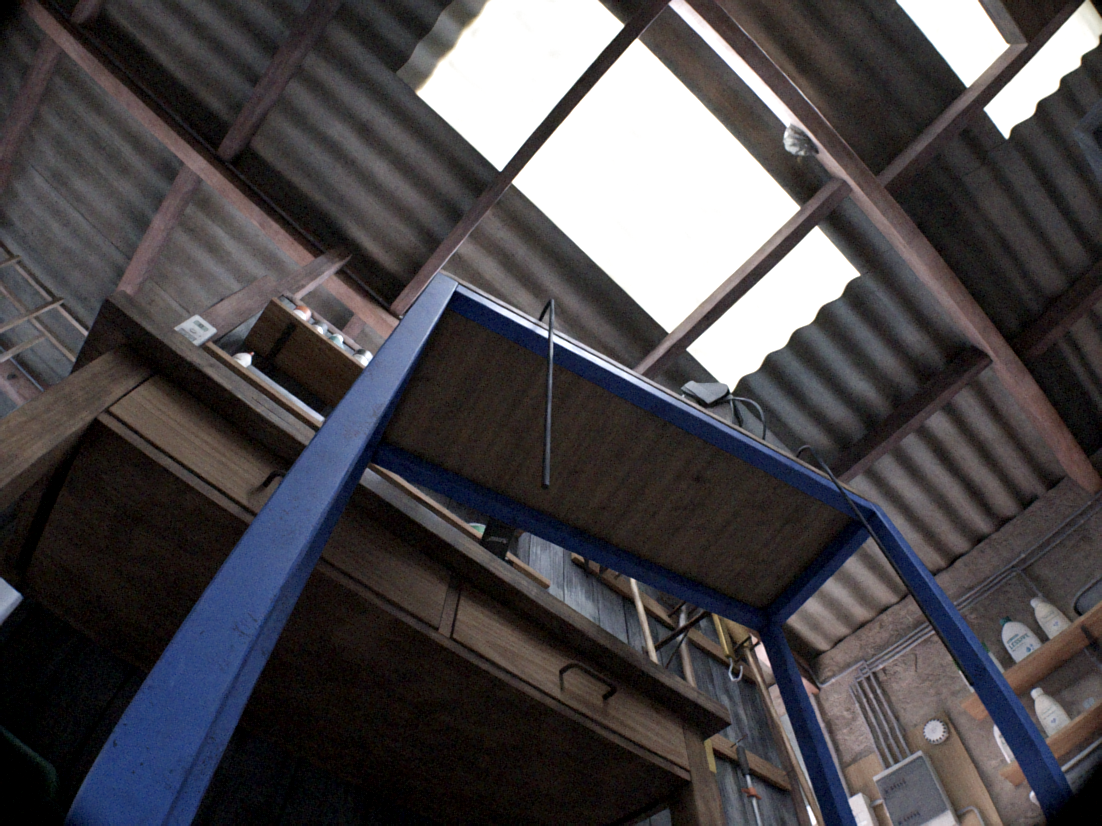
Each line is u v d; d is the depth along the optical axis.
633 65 2.529
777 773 1.932
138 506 0.678
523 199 2.755
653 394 0.753
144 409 0.680
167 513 0.682
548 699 0.835
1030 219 2.554
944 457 3.016
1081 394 2.814
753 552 0.900
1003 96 2.389
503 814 0.965
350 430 0.372
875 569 3.286
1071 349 2.716
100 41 2.608
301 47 2.485
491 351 0.757
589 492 0.852
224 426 0.759
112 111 2.821
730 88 2.530
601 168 2.677
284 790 0.881
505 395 0.785
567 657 0.929
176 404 0.723
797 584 0.914
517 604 0.913
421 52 2.569
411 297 2.824
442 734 0.860
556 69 2.545
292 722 0.858
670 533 0.884
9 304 3.305
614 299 2.921
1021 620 2.680
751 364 2.930
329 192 2.846
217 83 2.724
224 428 0.756
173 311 3.193
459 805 0.954
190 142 2.604
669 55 2.469
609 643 0.968
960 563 3.155
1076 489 2.840
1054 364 2.791
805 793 1.703
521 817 0.969
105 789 0.153
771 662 0.880
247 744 0.894
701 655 2.222
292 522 0.287
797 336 2.897
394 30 2.557
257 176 2.842
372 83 2.667
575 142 2.646
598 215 2.748
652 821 1.399
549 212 2.768
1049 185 2.494
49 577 0.740
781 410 3.035
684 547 0.896
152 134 2.816
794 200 2.642
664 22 2.461
